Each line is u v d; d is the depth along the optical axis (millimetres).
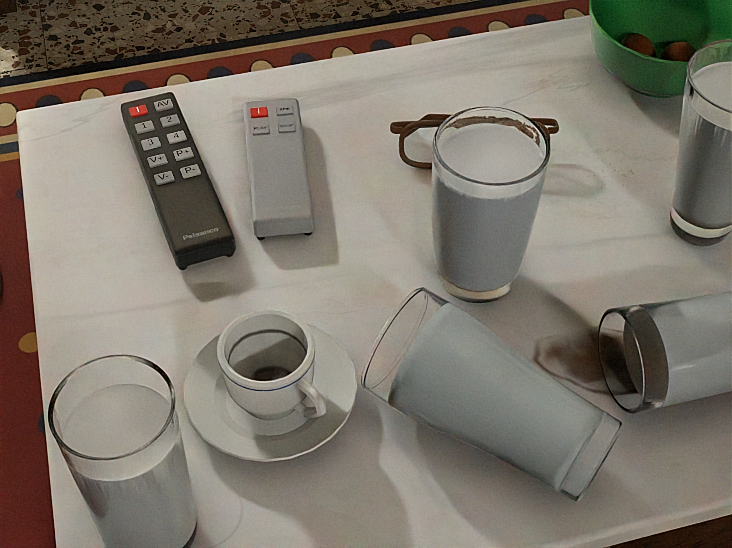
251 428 703
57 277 795
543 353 751
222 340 680
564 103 925
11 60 1678
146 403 591
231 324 688
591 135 898
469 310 776
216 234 791
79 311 775
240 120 910
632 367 730
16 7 1767
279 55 1678
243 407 686
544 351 752
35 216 836
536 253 812
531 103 925
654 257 809
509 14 1749
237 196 851
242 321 691
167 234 795
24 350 1305
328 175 866
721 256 810
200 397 709
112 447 572
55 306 778
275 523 665
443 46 976
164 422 583
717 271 800
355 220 834
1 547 1136
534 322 769
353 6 1771
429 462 694
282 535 660
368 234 824
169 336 760
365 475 687
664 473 689
